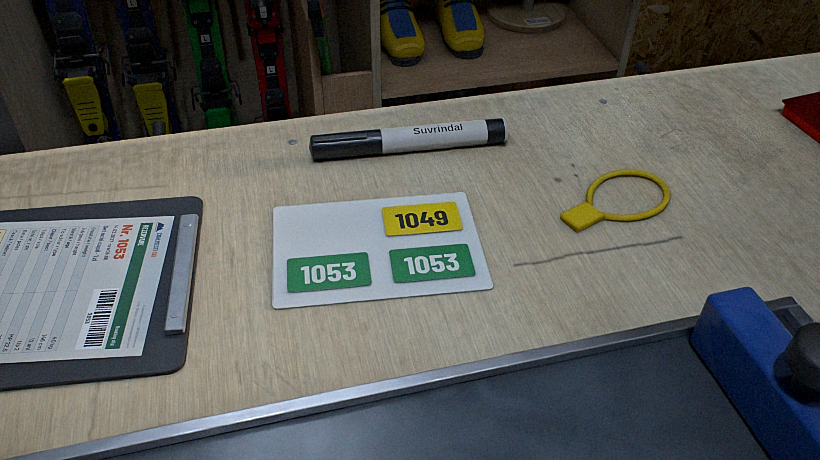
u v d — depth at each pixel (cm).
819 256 42.0
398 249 41.9
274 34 161.4
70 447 31.1
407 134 48.3
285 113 168.9
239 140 50.2
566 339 37.4
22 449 32.6
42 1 156.0
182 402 34.5
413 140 48.3
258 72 166.1
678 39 211.2
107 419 33.8
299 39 154.7
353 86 142.0
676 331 36.1
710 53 217.4
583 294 39.7
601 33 158.9
